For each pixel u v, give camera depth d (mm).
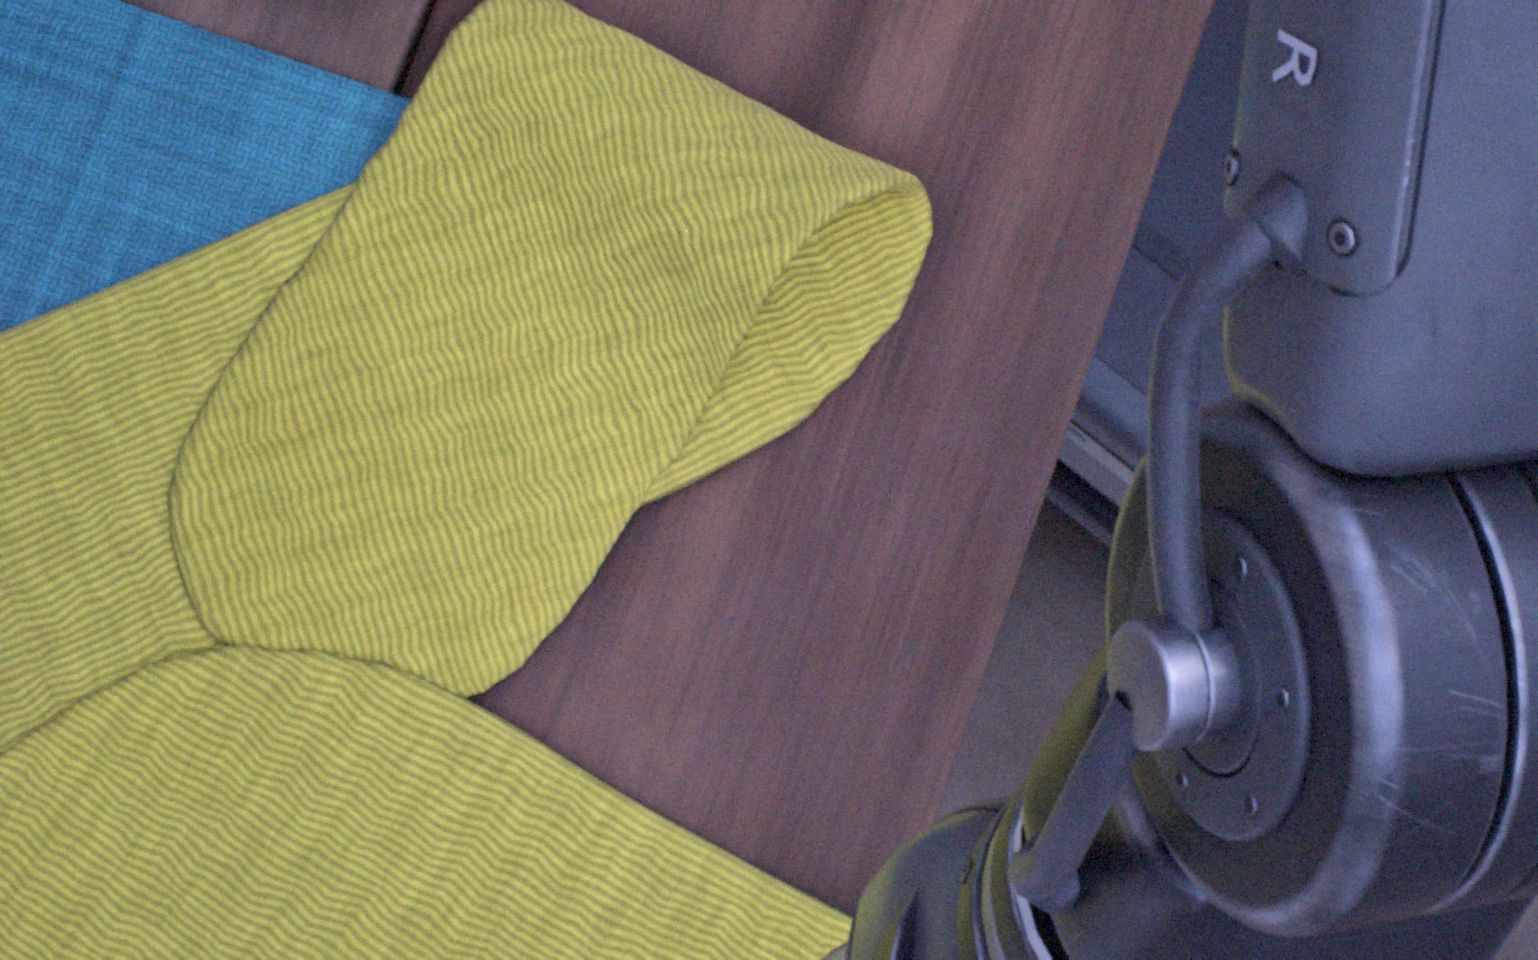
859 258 797
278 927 767
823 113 807
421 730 774
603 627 784
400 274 791
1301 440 394
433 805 772
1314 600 393
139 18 809
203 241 799
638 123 780
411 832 771
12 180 802
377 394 785
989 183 804
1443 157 373
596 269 786
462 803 773
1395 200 375
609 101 782
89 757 772
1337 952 442
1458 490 399
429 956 767
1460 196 374
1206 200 1337
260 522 780
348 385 786
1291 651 396
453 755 774
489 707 781
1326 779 395
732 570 787
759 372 791
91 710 772
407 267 791
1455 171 373
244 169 803
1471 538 394
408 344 788
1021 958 478
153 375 790
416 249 792
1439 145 372
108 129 804
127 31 809
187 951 766
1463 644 389
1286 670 397
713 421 787
